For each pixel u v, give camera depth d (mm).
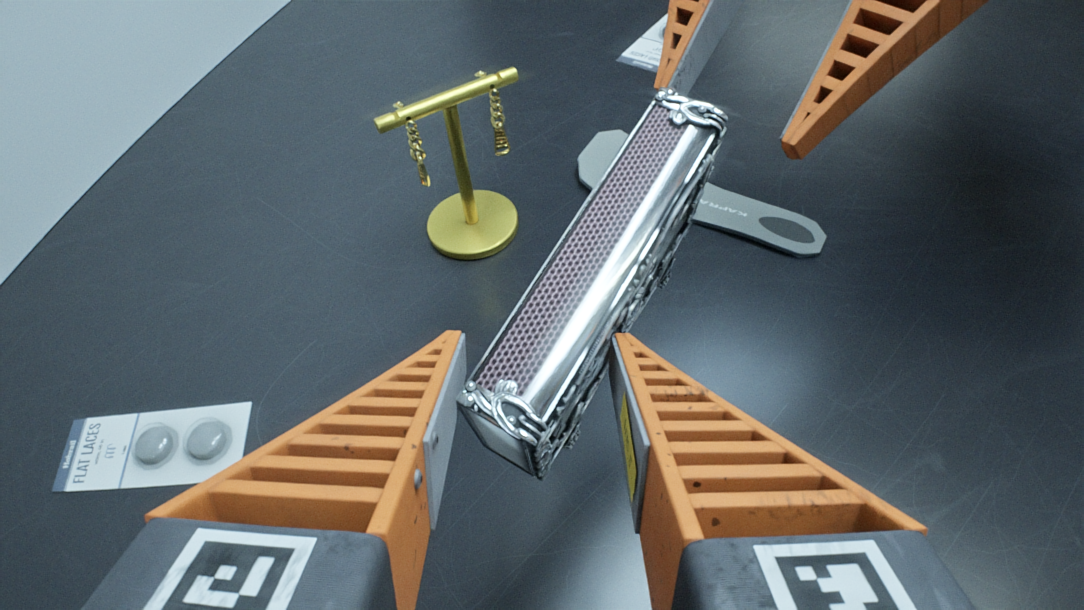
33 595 320
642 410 122
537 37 655
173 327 443
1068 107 530
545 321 158
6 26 442
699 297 420
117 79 567
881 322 394
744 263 435
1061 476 314
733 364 385
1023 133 507
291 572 76
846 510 92
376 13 729
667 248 217
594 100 572
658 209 168
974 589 285
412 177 523
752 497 93
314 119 594
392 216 495
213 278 470
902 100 545
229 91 648
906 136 512
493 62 629
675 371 142
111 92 564
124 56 567
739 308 412
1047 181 466
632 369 143
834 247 438
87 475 368
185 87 654
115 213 536
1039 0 675
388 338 420
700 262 439
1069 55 591
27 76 474
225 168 559
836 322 398
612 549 322
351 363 410
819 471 100
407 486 99
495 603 309
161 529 82
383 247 474
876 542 81
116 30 550
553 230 470
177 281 472
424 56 650
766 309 409
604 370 213
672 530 90
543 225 475
